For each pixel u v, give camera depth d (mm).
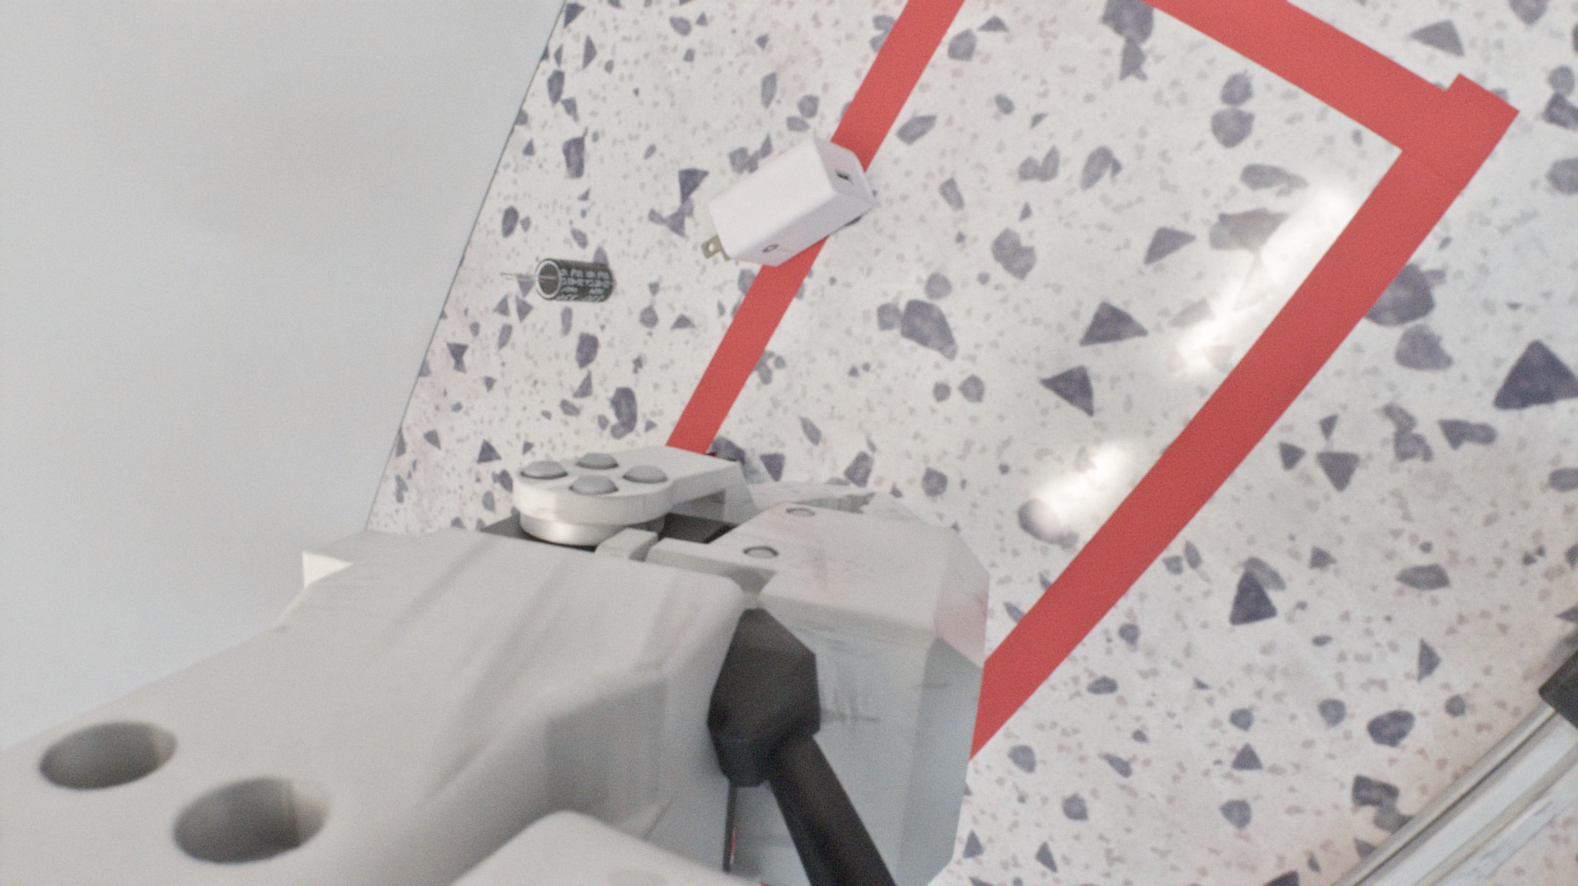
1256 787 253
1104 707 276
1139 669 269
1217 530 252
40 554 329
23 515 312
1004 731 296
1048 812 290
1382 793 233
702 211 338
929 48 281
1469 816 205
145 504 360
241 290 335
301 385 391
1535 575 208
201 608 427
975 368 286
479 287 414
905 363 300
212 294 325
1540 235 199
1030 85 266
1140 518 264
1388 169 217
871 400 308
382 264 383
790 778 64
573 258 378
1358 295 225
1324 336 231
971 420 289
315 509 450
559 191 378
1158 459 259
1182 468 255
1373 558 230
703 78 331
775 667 64
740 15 318
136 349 313
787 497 157
